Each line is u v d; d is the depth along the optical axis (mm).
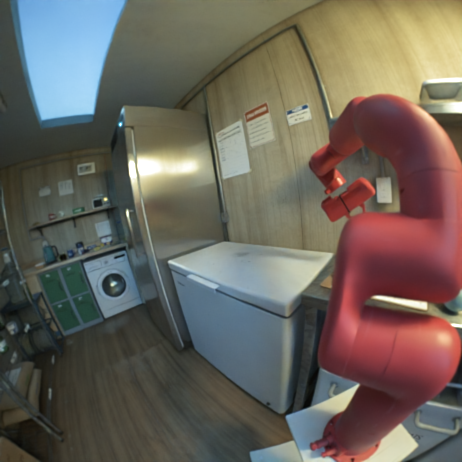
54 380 911
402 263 114
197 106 1406
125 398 904
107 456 446
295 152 930
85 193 2083
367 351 124
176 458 518
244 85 996
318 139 804
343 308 151
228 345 888
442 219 88
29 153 1312
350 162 723
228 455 538
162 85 1223
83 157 1977
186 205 1312
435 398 223
